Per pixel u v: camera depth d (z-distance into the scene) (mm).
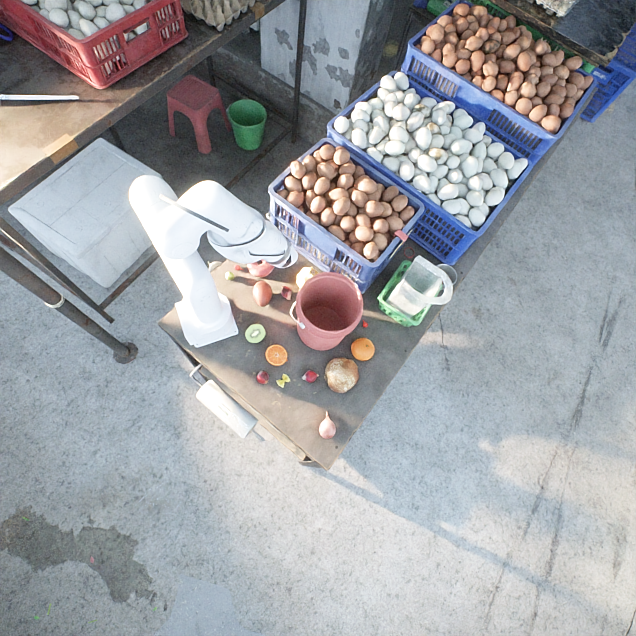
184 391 1739
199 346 1040
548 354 2086
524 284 2241
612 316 2245
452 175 1123
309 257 1179
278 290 1141
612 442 1946
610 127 2917
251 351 1059
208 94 2101
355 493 1681
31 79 1156
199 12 1319
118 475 1576
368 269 1017
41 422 1609
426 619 1541
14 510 1481
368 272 1036
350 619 1505
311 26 1820
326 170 1050
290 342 1085
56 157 1085
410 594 1566
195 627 1425
